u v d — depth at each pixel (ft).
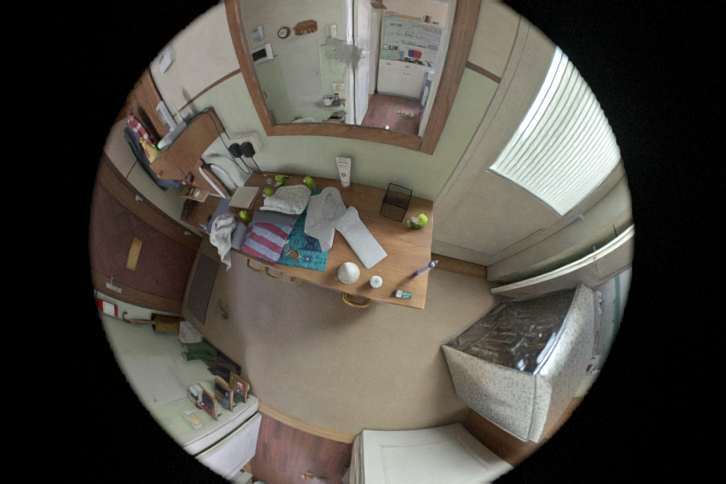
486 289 3.810
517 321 2.026
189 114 0.895
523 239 2.391
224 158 1.807
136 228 1.361
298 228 1.627
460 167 1.226
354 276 1.353
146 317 1.450
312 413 2.493
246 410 1.819
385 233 1.616
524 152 1.061
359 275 1.451
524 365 0.960
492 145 0.889
